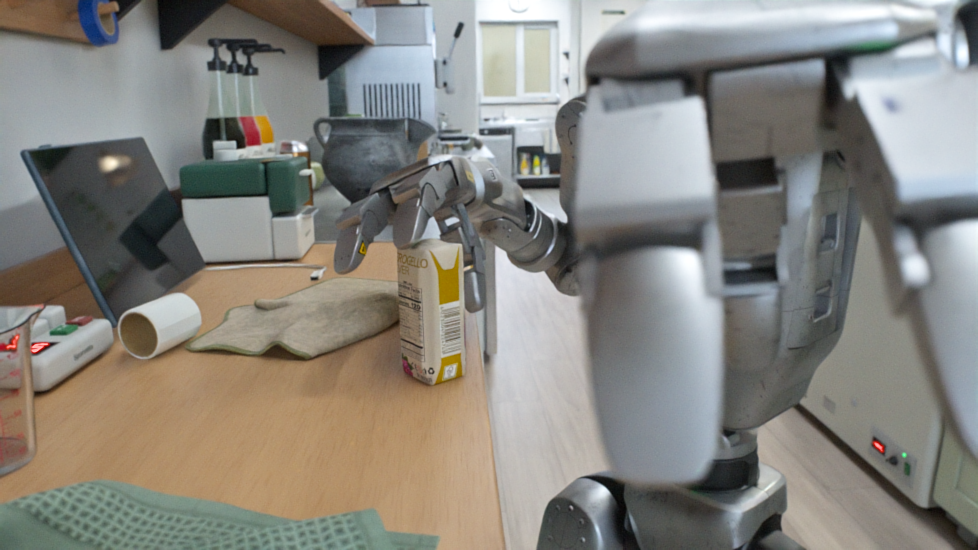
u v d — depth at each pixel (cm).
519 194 71.0
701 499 60.9
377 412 47.5
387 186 59.7
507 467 219.9
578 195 13.5
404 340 52.8
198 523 33.7
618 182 13.5
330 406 48.6
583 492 73.1
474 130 608.9
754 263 25.2
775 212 22.3
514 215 69.4
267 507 36.1
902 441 187.6
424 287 50.0
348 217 54.3
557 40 966.4
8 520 29.6
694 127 14.2
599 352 12.4
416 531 33.9
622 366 12.2
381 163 139.6
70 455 41.5
